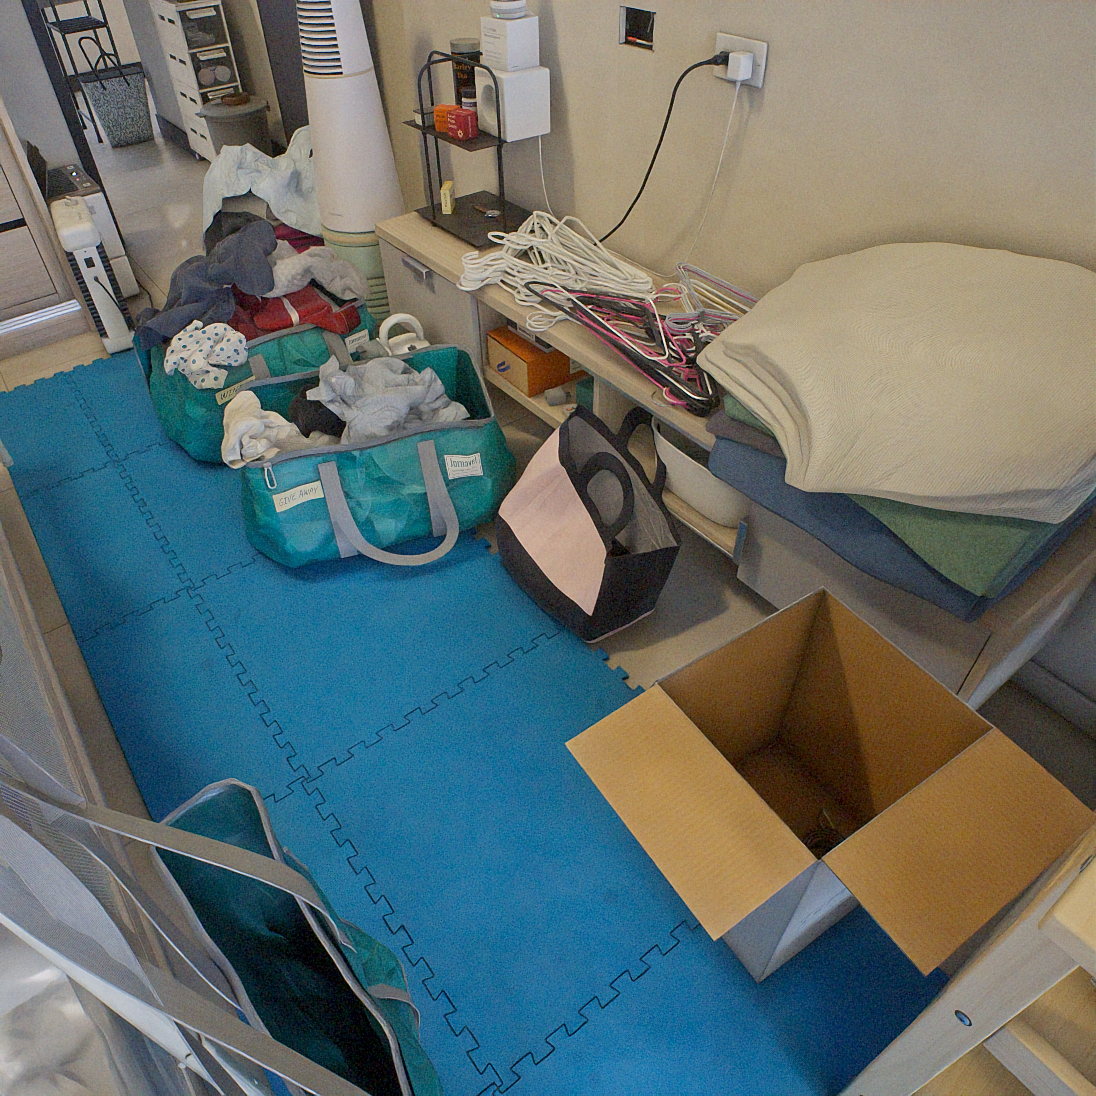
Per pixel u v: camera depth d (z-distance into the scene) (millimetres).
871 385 1142
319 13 1930
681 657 1608
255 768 1430
